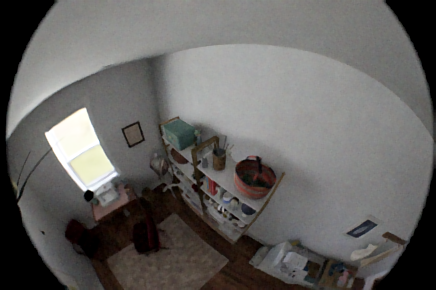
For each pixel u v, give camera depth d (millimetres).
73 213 968
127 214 1961
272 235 1402
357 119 394
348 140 471
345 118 450
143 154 2201
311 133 640
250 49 662
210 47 844
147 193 2494
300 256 766
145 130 2061
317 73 473
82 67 339
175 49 910
